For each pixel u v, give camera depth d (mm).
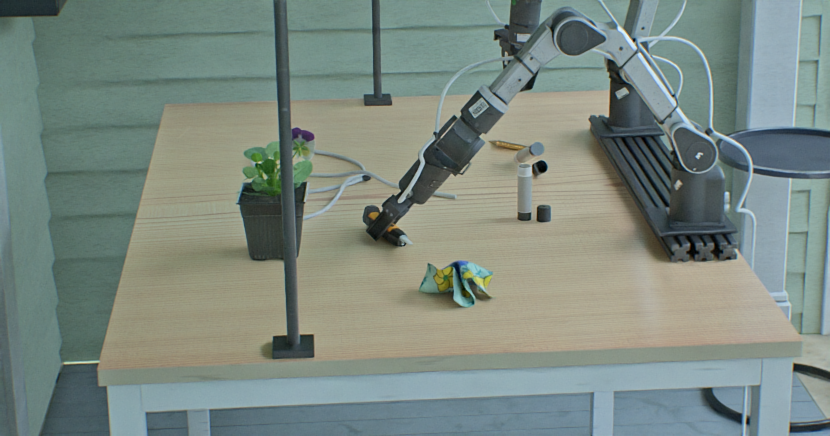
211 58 4274
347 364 2411
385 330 2506
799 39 4376
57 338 4422
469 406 4218
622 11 4314
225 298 2633
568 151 3354
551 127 3517
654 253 2802
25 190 4022
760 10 4172
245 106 3699
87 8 4213
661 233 2787
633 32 3312
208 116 3625
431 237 2888
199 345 2460
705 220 2821
